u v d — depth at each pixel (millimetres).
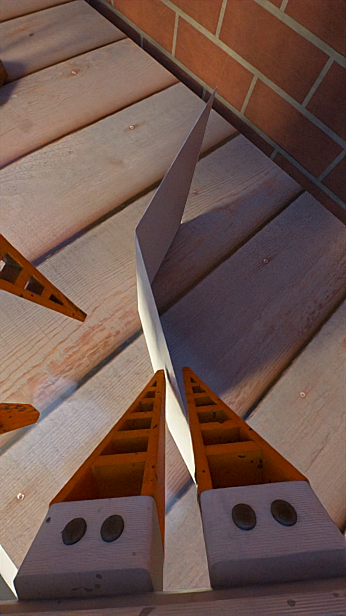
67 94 336
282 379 254
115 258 271
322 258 307
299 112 404
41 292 80
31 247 263
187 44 470
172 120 346
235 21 387
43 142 306
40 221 273
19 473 202
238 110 481
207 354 252
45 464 206
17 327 237
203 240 293
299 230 316
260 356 259
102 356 239
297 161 459
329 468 234
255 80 422
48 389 224
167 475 215
